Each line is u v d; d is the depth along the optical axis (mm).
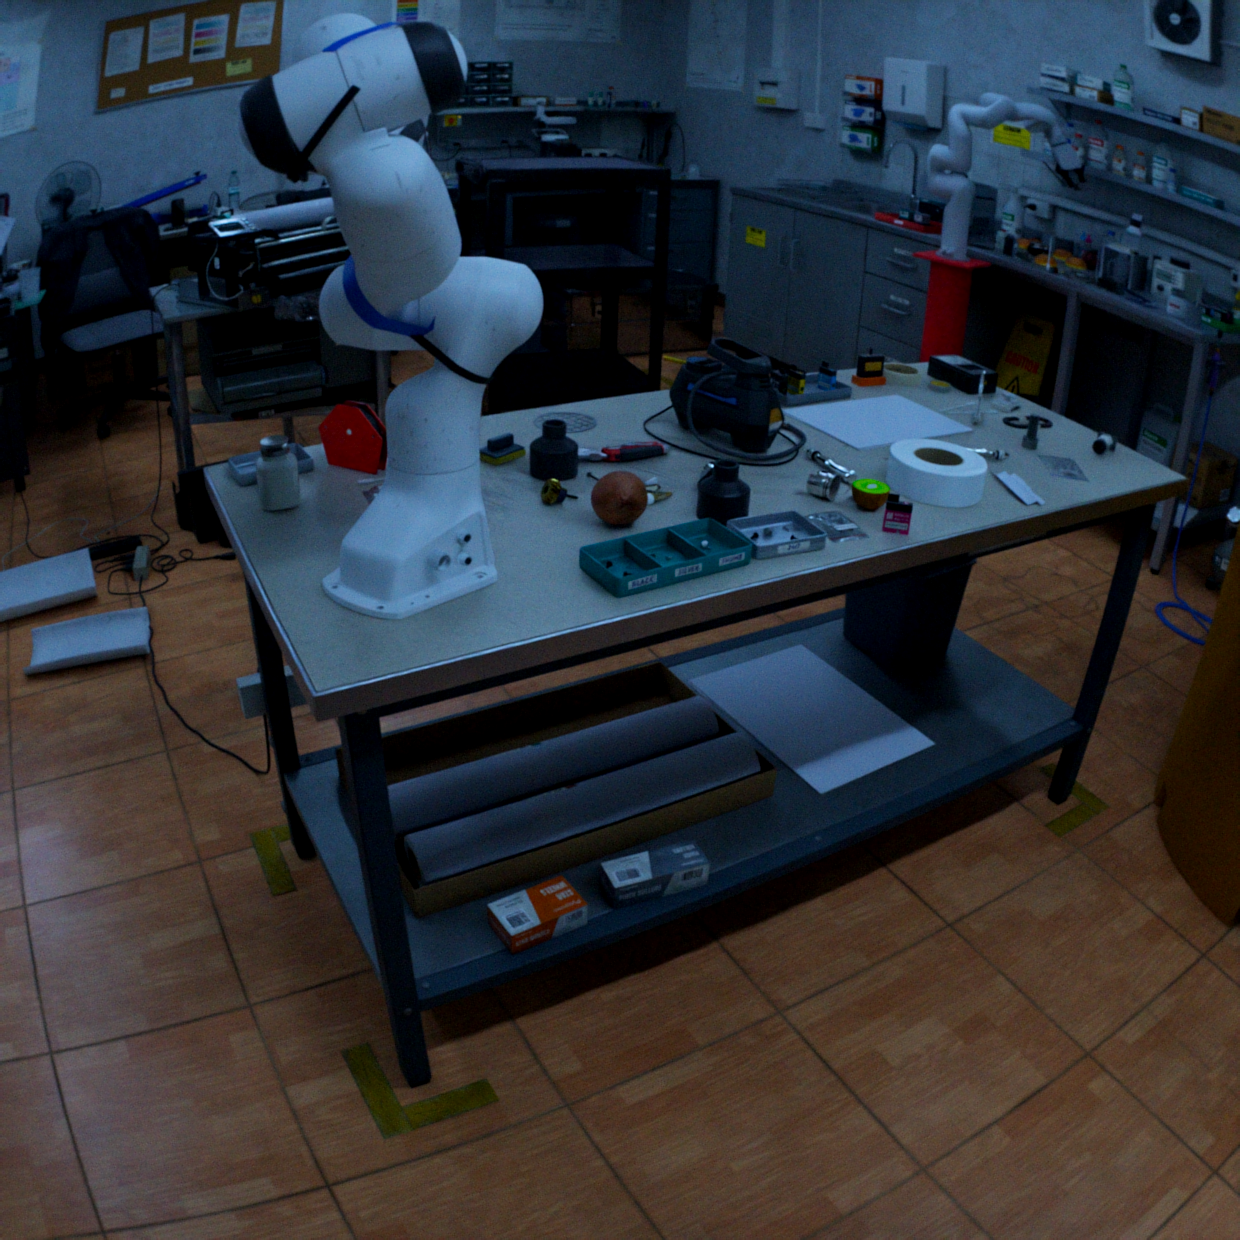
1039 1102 1470
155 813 2026
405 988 1380
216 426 4058
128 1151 1306
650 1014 1665
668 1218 1316
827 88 4702
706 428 1770
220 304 2853
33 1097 1350
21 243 4511
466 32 5200
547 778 1746
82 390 4596
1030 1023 1625
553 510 1452
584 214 6193
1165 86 2962
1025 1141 1402
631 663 2604
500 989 1700
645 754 1829
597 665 2591
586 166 3514
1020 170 3836
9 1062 1401
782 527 1415
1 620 2624
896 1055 1583
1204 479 3200
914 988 1713
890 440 1757
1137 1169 1306
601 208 5930
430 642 1141
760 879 1669
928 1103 1491
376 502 1221
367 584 1195
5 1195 1149
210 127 4779
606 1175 1383
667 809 1707
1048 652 2718
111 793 2067
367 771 1175
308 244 3016
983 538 1477
